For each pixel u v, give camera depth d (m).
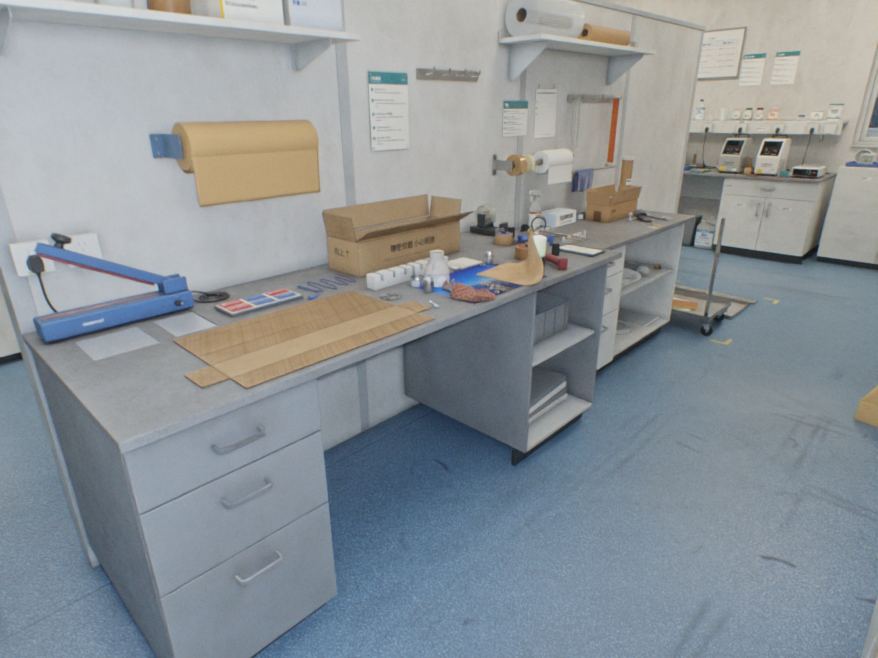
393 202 2.311
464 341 2.358
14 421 2.741
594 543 1.929
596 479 2.262
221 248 1.895
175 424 1.094
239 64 1.787
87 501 1.582
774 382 3.043
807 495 2.157
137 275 1.601
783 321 3.907
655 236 3.582
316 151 1.888
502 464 2.364
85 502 1.617
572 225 3.158
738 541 1.932
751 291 4.552
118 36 1.533
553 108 3.072
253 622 1.416
